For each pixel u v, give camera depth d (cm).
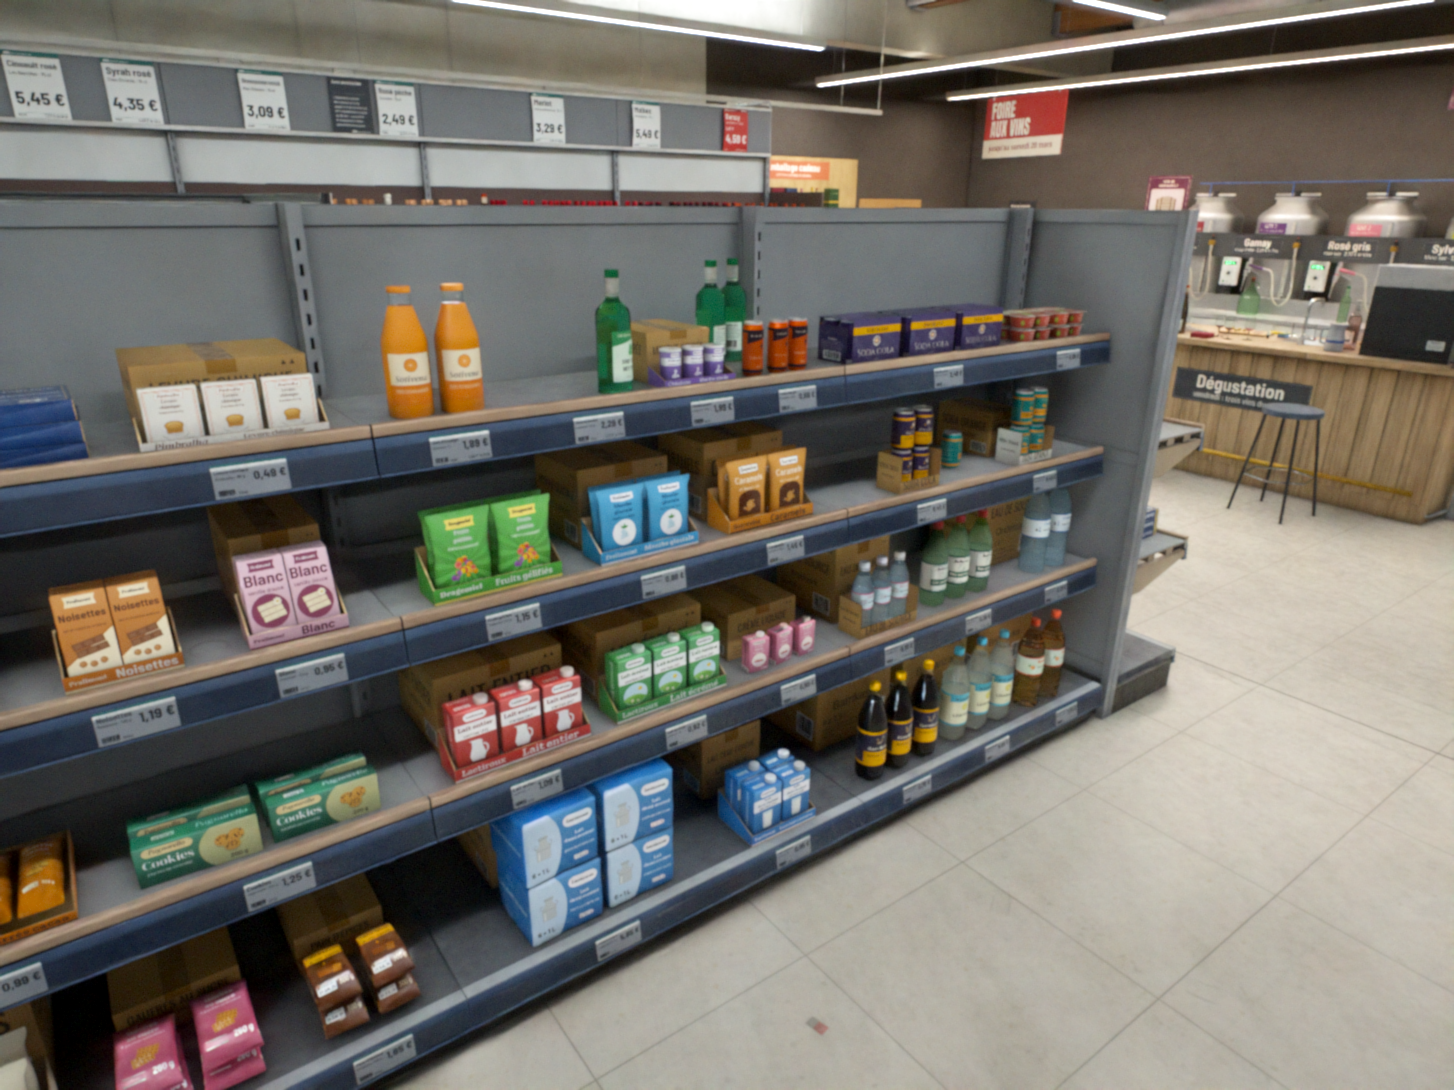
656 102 590.3
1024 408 290.1
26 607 183.7
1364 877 260.2
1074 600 340.1
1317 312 854.9
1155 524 344.6
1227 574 474.7
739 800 251.7
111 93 427.2
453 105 518.8
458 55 806.4
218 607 187.5
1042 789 298.3
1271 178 930.9
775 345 228.7
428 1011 196.6
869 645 262.2
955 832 277.5
